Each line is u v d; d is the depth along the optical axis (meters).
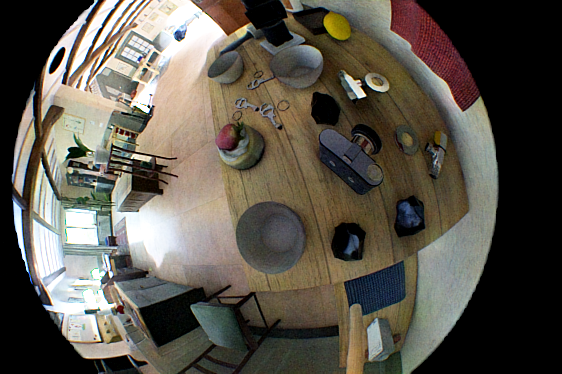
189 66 2.228
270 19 0.181
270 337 0.810
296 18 0.245
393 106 0.156
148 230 2.070
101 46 1.277
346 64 0.198
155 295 1.034
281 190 0.241
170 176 1.817
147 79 4.452
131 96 5.007
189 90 1.960
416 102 0.128
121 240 3.202
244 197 0.272
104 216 3.930
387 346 0.131
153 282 1.502
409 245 0.129
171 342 0.705
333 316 0.734
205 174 1.471
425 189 0.124
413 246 0.124
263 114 0.271
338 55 0.205
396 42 0.105
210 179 1.428
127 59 4.069
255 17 0.169
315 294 0.843
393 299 0.289
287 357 0.524
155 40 3.810
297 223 0.206
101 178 3.563
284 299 0.942
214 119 0.341
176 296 1.047
